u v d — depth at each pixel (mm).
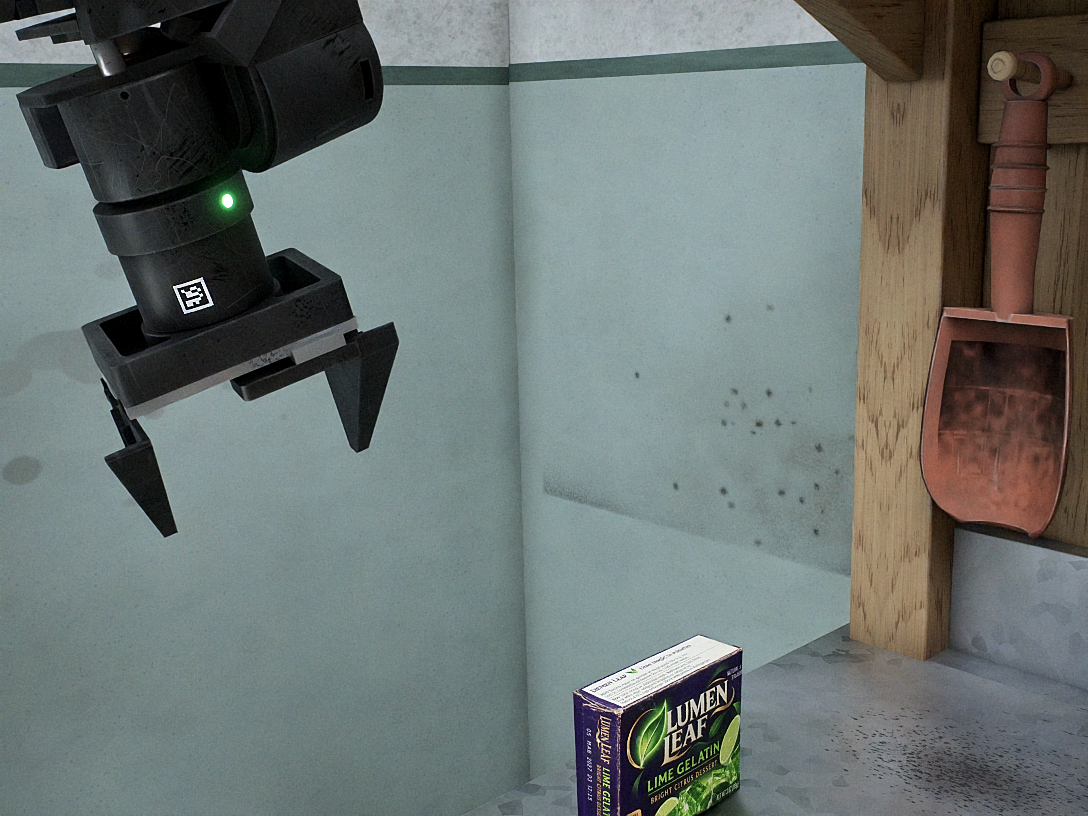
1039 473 673
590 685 558
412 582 1029
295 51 519
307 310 531
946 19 669
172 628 886
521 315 1061
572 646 1086
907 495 735
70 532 825
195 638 899
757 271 879
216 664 914
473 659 1088
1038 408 673
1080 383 696
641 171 939
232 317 521
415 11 952
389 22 937
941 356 682
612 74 944
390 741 1038
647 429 979
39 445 803
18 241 775
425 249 990
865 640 774
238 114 517
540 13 986
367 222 949
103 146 487
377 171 949
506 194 1039
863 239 727
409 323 990
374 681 1017
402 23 945
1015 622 730
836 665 744
